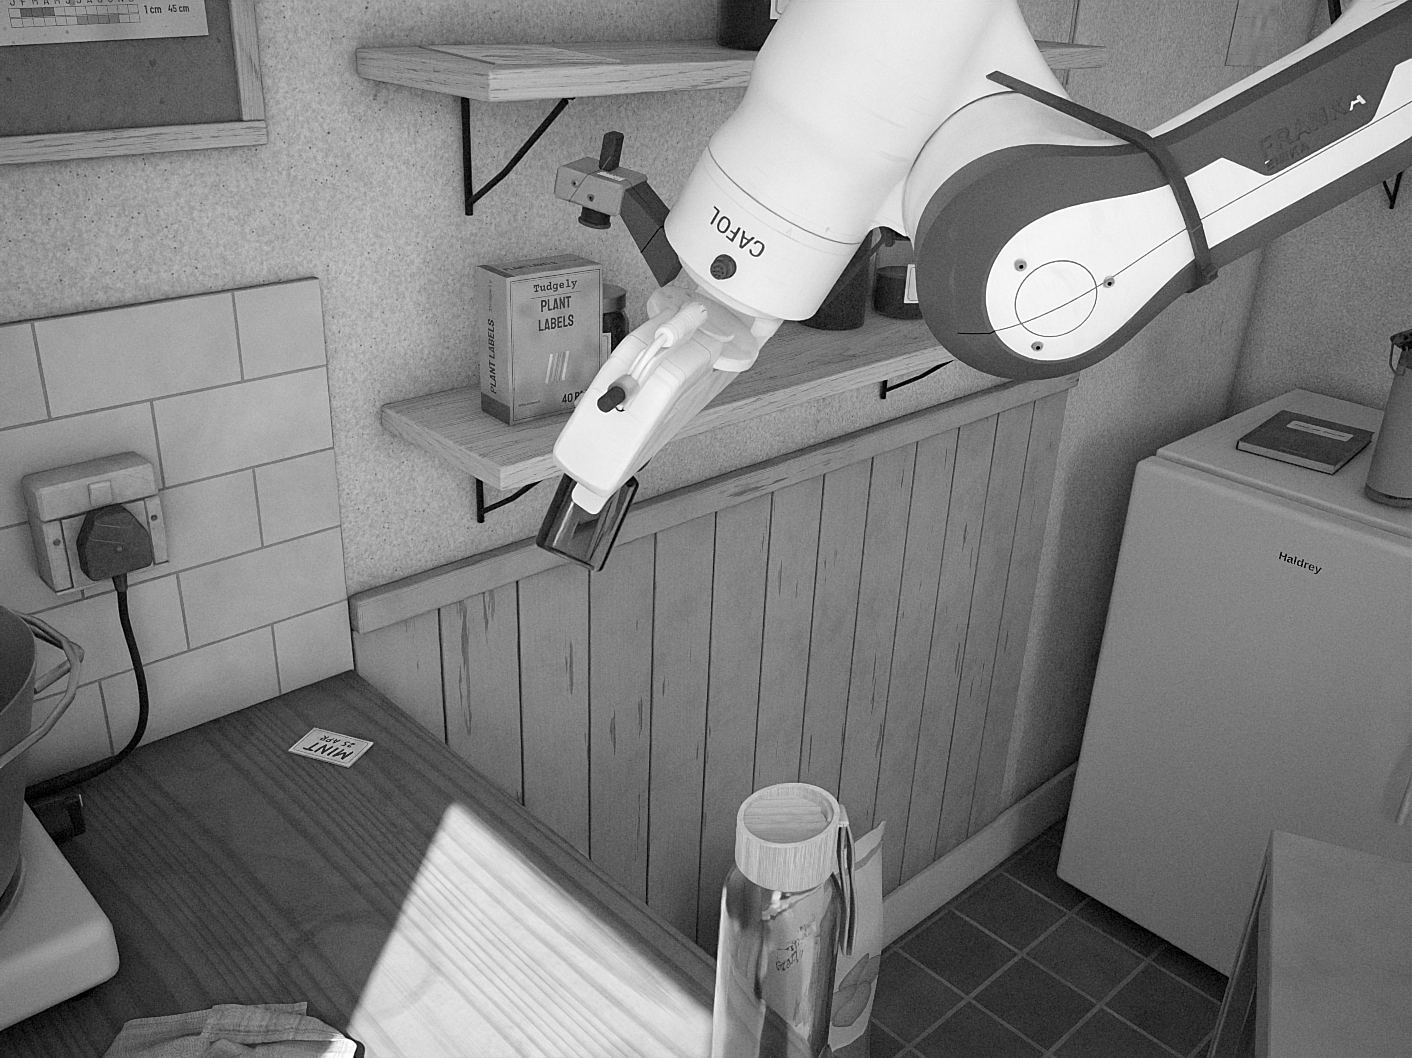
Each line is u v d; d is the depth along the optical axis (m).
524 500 1.295
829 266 0.602
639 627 1.470
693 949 0.891
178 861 0.952
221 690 1.117
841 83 0.544
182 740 1.092
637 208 0.630
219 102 0.947
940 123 0.576
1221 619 1.910
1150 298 0.519
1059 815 2.494
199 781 1.041
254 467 1.067
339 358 1.097
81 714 1.034
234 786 1.037
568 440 0.594
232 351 1.020
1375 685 1.763
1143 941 2.199
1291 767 1.889
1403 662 1.727
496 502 1.225
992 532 1.957
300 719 1.128
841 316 1.407
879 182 0.582
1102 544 2.256
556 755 1.446
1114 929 2.224
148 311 0.963
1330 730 1.829
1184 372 2.253
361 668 1.215
